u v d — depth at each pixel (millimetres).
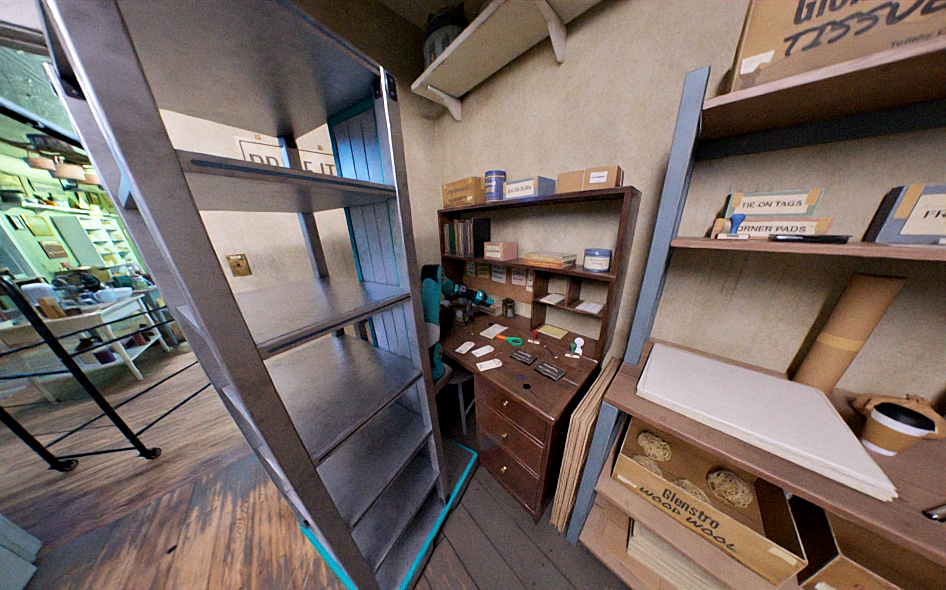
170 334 2558
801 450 392
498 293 1522
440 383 885
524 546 872
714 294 736
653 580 684
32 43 586
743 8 531
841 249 382
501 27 824
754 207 547
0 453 1200
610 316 872
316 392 559
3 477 1070
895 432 376
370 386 583
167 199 210
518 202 1004
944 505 307
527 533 913
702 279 749
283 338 326
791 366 640
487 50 940
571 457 754
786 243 434
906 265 463
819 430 429
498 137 1206
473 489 1090
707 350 787
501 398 875
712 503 629
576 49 830
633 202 741
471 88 1213
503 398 865
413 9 1201
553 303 1047
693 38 610
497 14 769
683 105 485
